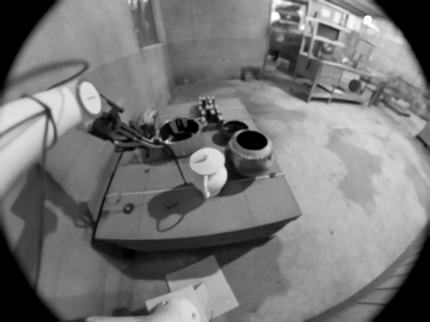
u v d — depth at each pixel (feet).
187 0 6.113
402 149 4.671
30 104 0.262
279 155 4.778
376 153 4.587
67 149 1.518
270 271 2.459
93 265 1.532
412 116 8.344
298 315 1.728
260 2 6.431
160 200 1.908
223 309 1.983
